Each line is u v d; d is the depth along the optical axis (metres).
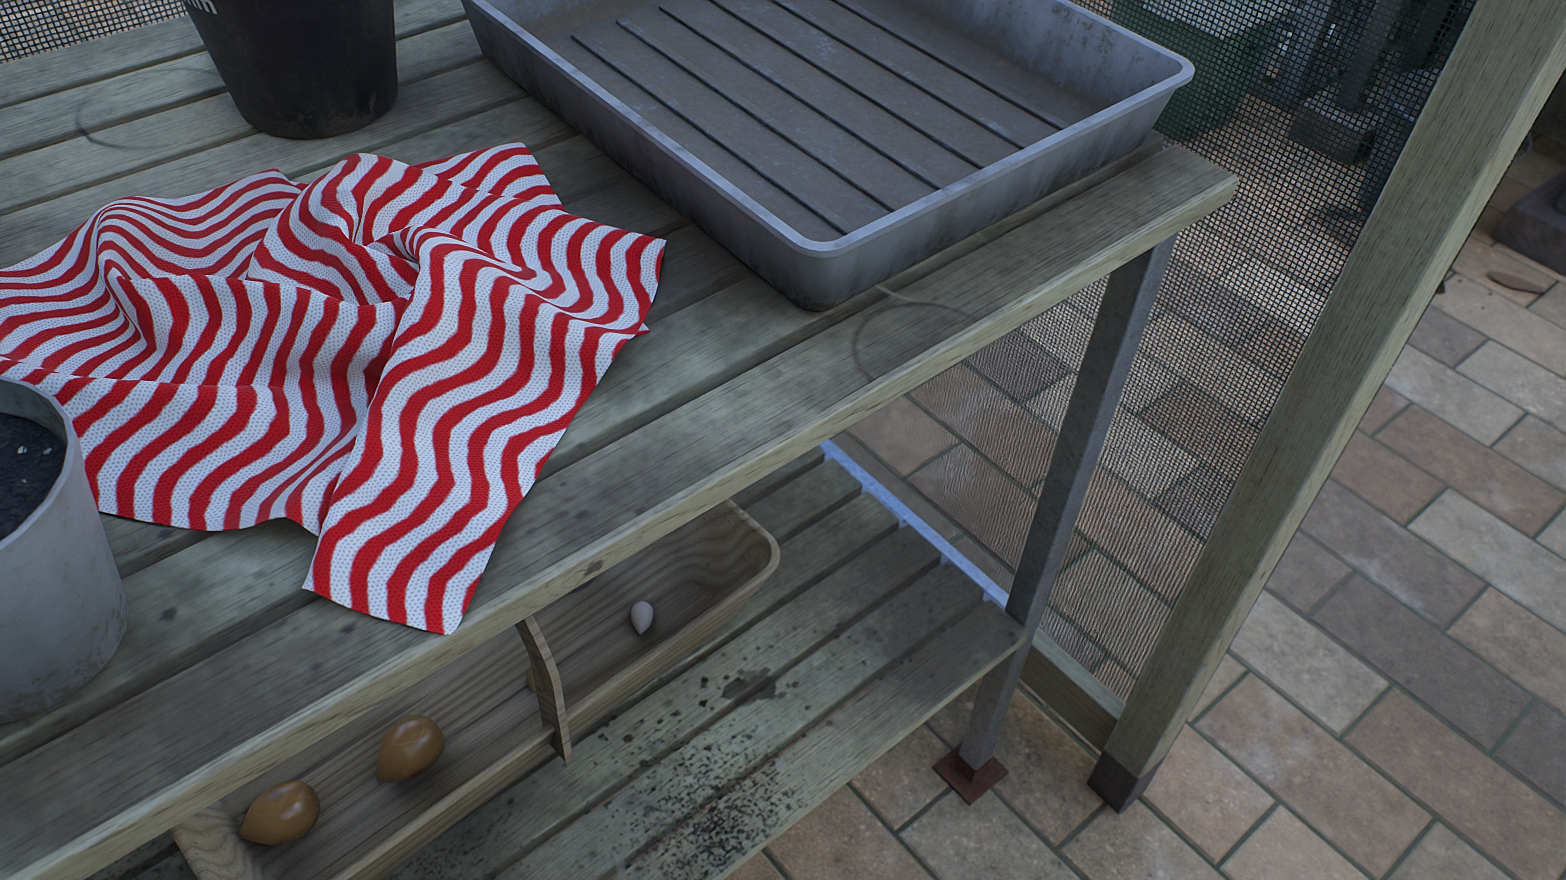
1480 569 1.457
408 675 0.442
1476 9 0.603
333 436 0.508
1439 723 1.300
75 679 0.414
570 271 0.592
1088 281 0.635
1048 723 1.279
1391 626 1.391
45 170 0.644
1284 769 1.252
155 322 0.525
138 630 0.440
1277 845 1.192
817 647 0.993
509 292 0.530
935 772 1.233
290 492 0.476
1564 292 1.860
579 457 0.523
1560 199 1.884
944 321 0.585
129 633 0.438
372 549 0.461
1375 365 0.746
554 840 0.853
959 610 1.011
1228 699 1.309
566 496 0.494
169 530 0.473
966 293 0.602
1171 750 1.263
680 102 0.716
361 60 0.653
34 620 0.381
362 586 0.452
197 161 0.655
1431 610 1.409
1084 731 1.226
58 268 0.582
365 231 0.587
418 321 0.507
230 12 0.606
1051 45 0.731
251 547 0.469
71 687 0.414
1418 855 1.190
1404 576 1.444
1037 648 1.227
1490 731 1.296
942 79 0.749
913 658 0.975
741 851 0.853
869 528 1.072
